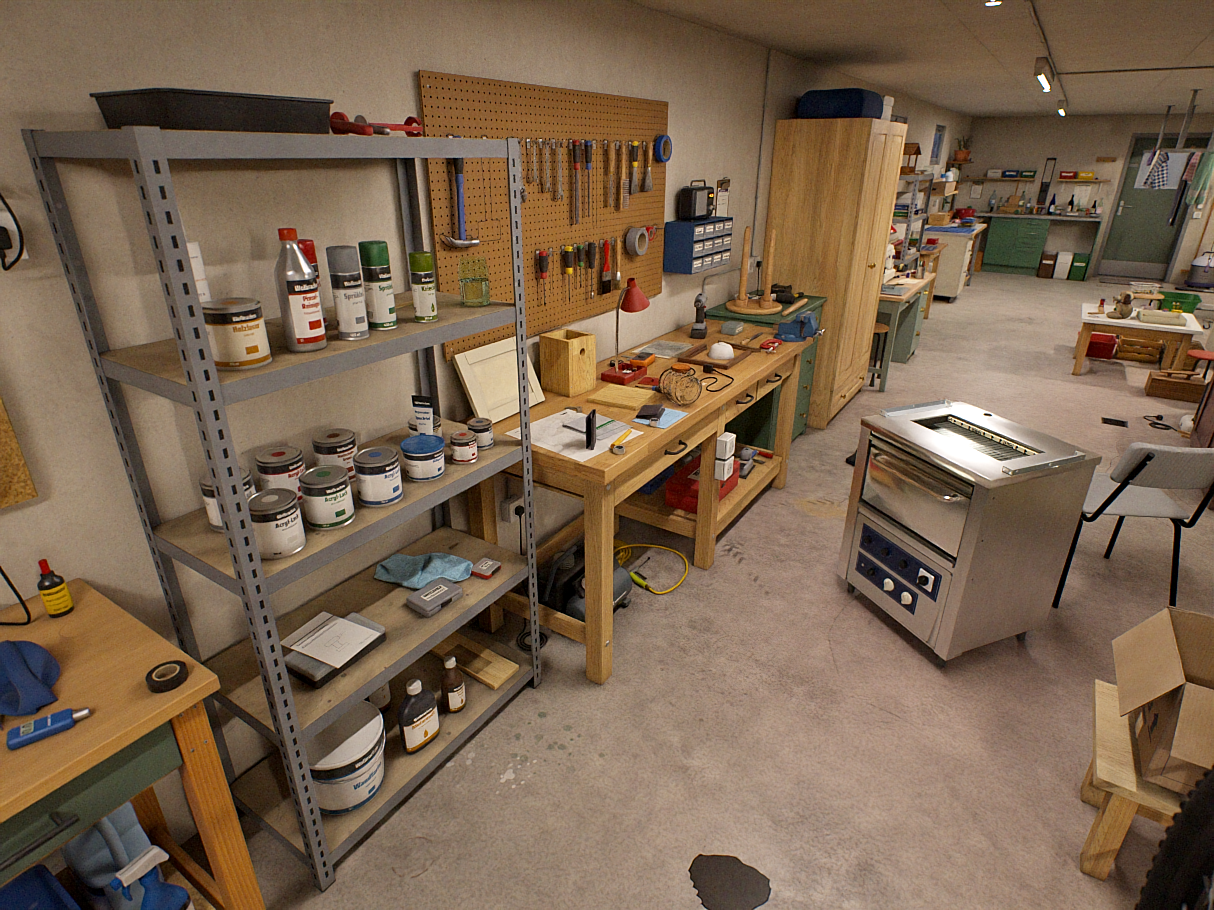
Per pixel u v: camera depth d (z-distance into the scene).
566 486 2.213
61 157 1.311
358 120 1.616
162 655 1.265
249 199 1.627
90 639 1.305
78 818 1.061
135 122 1.207
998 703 2.352
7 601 1.396
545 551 2.911
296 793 1.600
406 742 1.989
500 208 2.312
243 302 1.312
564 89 2.452
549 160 2.469
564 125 2.496
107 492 1.508
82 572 1.501
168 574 1.640
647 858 1.827
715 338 3.455
